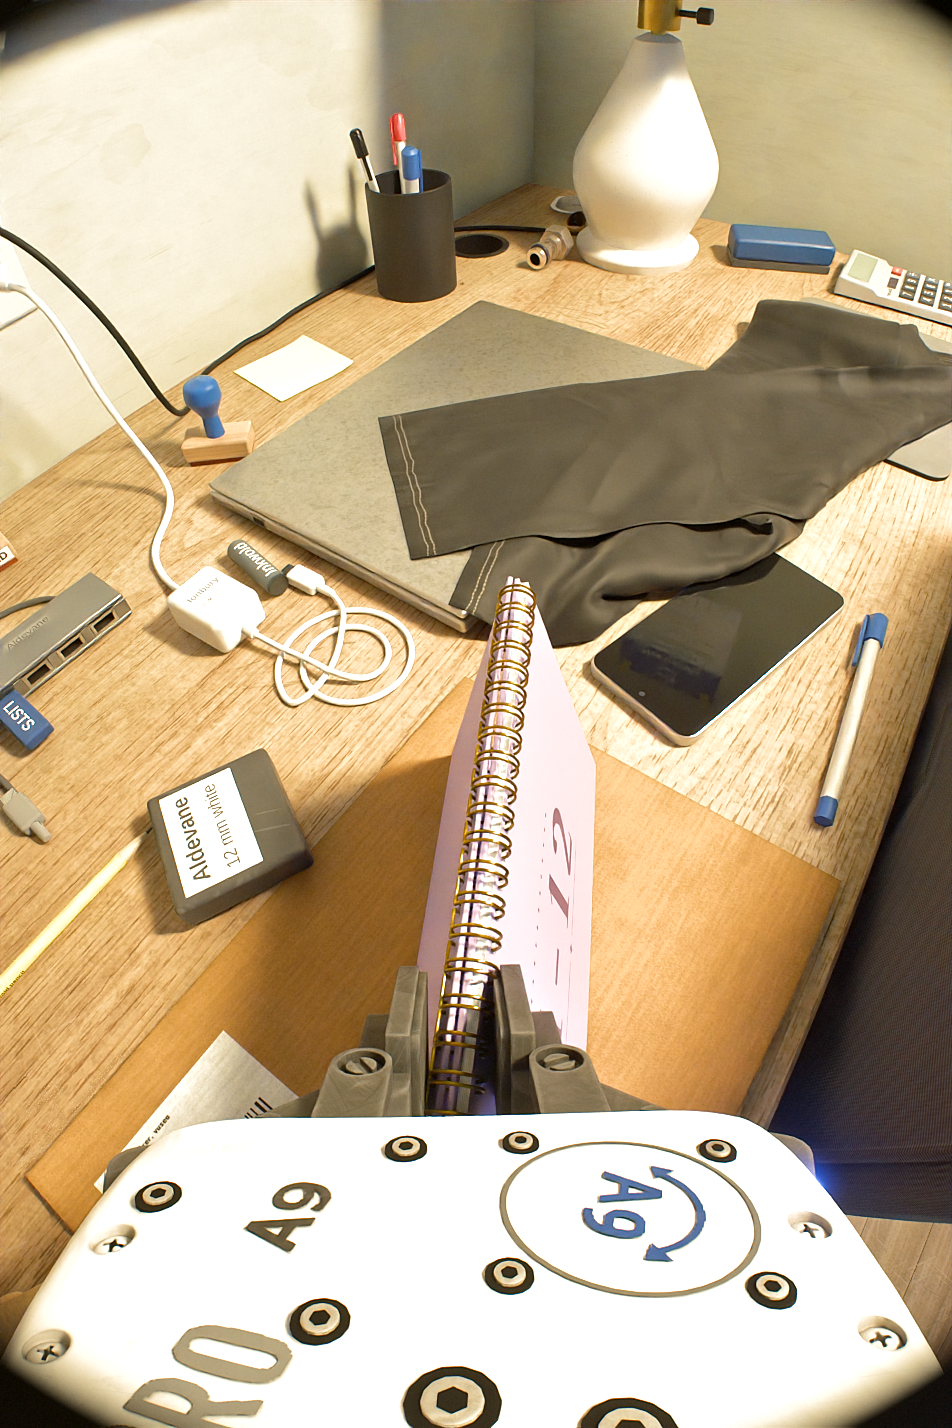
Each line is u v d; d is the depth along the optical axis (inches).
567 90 31.76
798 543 17.66
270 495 18.23
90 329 20.73
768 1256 2.78
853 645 15.64
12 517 19.52
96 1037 11.22
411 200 23.25
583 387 20.62
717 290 26.31
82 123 17.36
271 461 19.12
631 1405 2.01
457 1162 3.55
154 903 12.62
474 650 15.92
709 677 14.81
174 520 19.02
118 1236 3.00
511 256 28.58
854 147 26.96
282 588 17.04
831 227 29.83
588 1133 3.87
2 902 12.65
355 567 17.00
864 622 15.64
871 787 13.52
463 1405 2.01
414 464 18.65
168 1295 2.55
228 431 20.22
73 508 19.59
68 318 19.97
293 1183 3.33
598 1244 2.87
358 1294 2.57
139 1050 10.93
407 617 16.58
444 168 30.29
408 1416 1.97
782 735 14.30
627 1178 3.36
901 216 27.82
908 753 13.96
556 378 21.13
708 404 20.21
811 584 16.32
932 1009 9.17
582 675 15.39
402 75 25.71
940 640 15.65
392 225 23.99
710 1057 10.65
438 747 14.19
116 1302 2.50
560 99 32.26
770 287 26.49
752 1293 2.54
